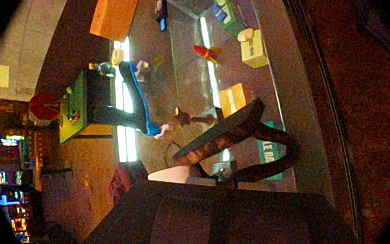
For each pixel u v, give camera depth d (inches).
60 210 209.36
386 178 30.69
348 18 35.95
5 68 48.51
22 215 326.92
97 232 3.23
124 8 19.82
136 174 16.45
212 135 8.81
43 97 62.77
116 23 19.97
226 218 2.96
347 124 36.18
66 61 53.91
